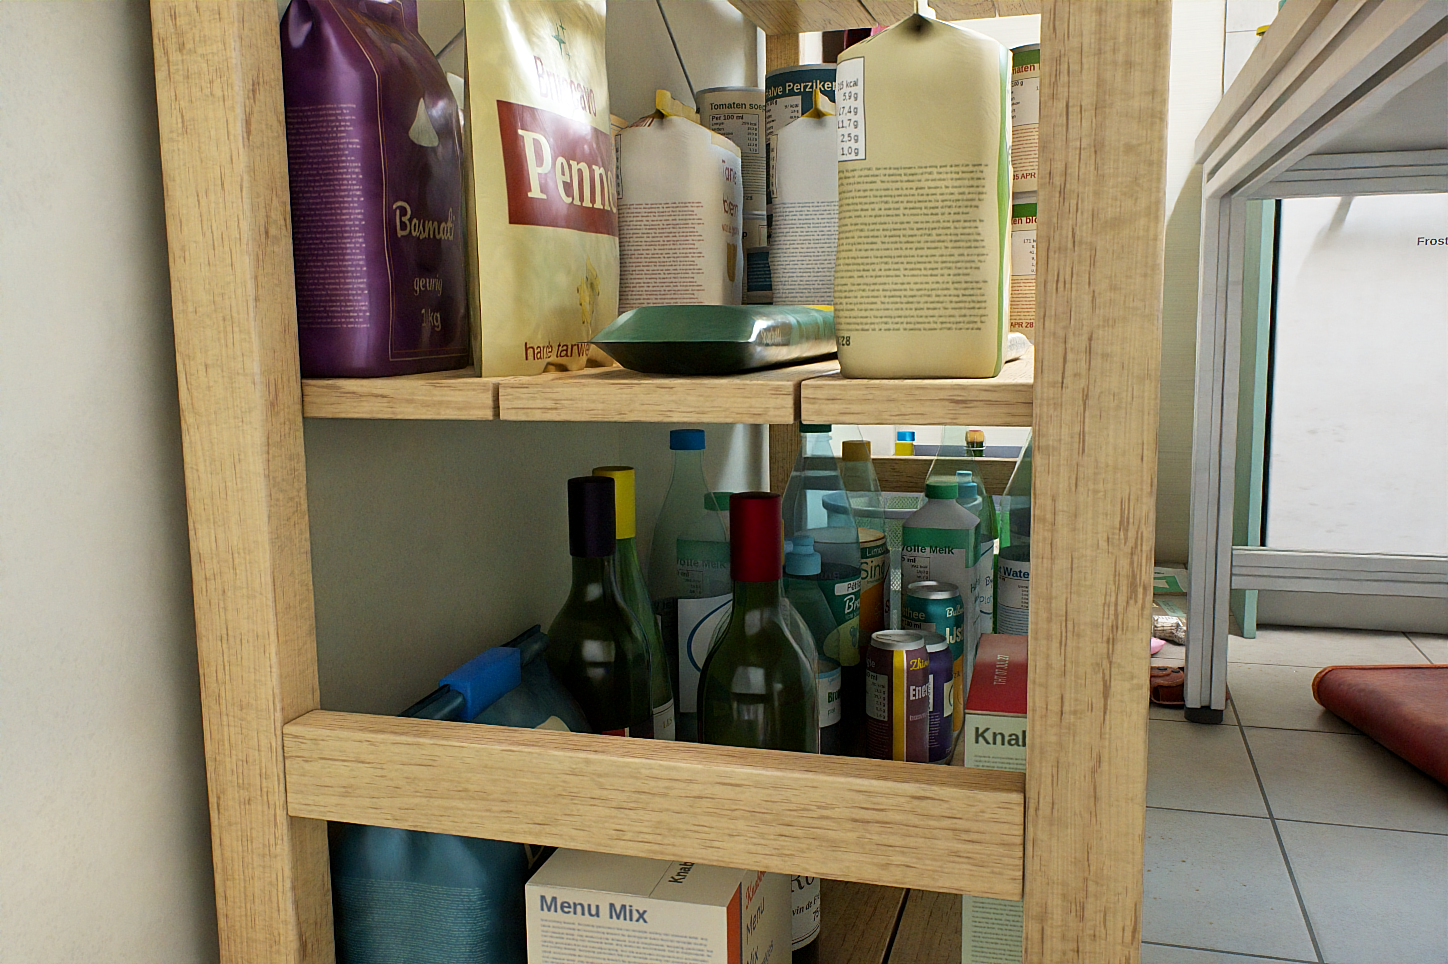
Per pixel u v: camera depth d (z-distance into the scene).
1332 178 1.469
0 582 0.491
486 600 0.887
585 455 1.054
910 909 0.855
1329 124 0.892
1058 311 0.449
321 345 0.589
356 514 0.727
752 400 0.521
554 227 0.601
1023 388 0.489
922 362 0.512
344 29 0.575
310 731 0.566
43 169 0.505
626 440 1.146
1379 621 2.018
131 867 0.562
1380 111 1.139
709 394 0.526
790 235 0.820
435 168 0.634
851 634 1.144
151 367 0.566
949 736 1.115
